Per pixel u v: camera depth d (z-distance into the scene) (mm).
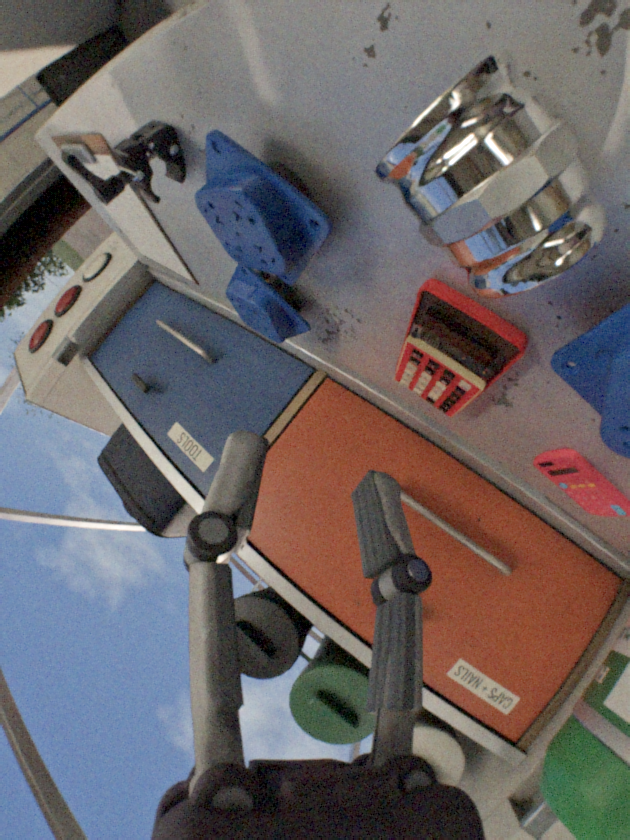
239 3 70
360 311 272
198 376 565
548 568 315
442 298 166
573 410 168
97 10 478
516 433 248
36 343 675
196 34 90
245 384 530
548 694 251
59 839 249
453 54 59
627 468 158
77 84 664
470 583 340
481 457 361
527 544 335
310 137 130
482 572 341
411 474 412
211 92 126
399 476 415
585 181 52
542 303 128
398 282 202
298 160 151
